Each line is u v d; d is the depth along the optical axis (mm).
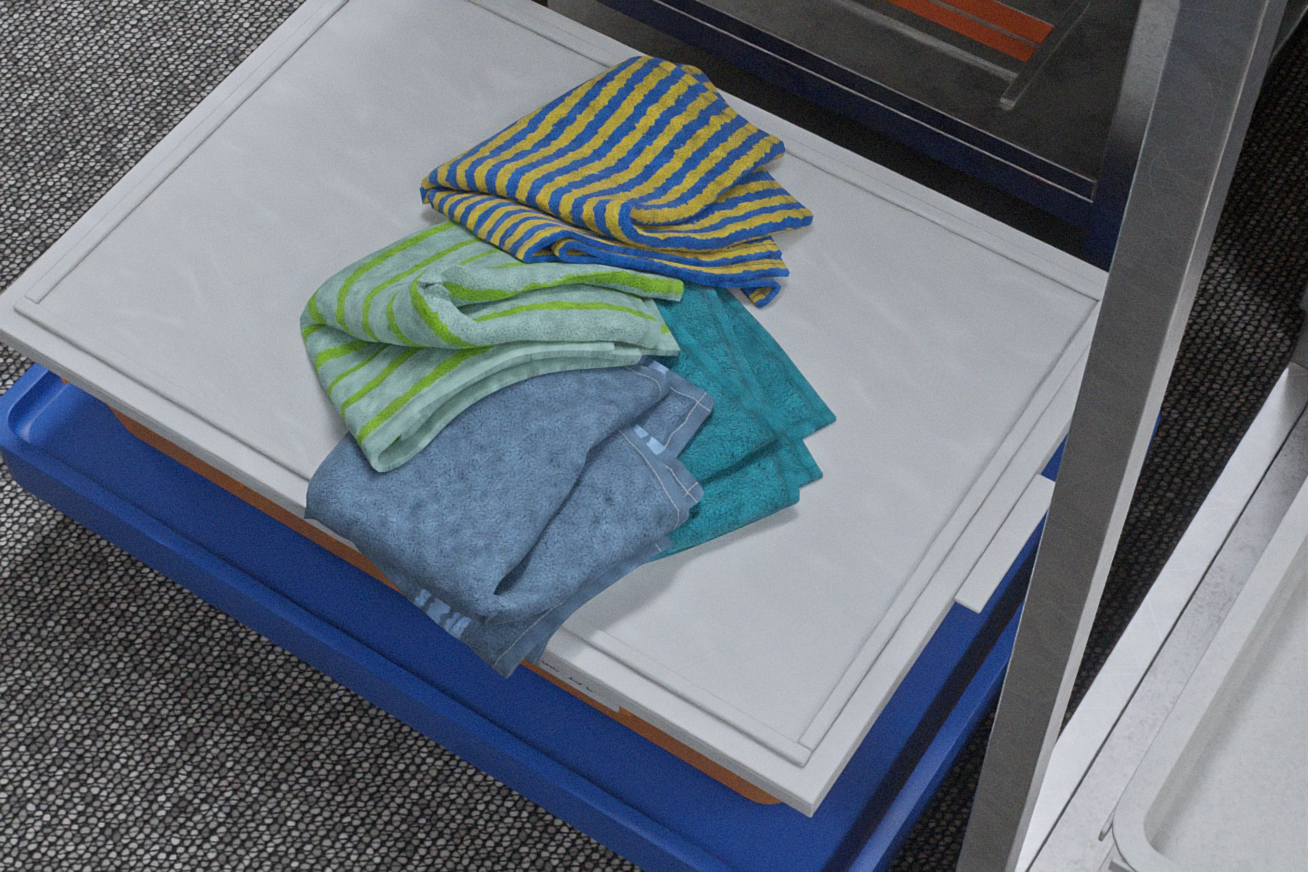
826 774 1159
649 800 1298
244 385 1308
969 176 1562
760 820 1290
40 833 1431
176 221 1380
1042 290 1340
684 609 1217
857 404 1294
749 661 1198
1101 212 1417
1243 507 1348
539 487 1187
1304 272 1681
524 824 1431
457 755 1348
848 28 1508
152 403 1301
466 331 1200
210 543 1403
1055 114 1461
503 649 1188
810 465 1264
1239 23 614
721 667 1196
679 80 1400
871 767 1308
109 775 1454
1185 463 1583
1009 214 1542
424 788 1446
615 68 1411
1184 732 1179
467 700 1337
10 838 1430
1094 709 1271
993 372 1306
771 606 1217
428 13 1480
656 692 1188
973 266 1352
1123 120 1345
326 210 1384
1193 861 1205
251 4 1858
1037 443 1277
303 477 1270
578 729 1325
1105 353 754
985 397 1296
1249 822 1217
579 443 1195
